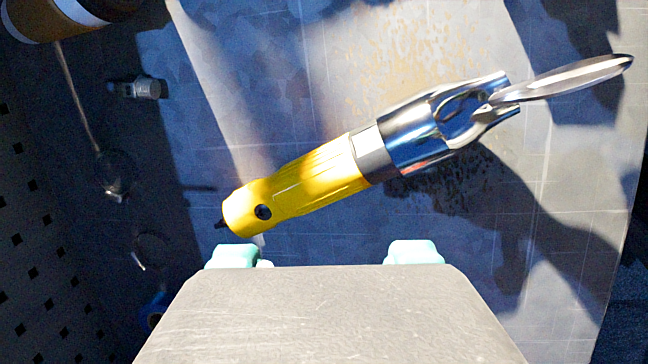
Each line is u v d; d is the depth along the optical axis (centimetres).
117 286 39.6
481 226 28.6
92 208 35.7
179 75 28.3
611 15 21.1
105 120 31.3
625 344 128.5
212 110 29.0
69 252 37.5
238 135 29.4
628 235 68.7
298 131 28.3
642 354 128.9
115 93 29.0
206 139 30.1
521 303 30.7
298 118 27.9
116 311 41.4
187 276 36.7
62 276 36.4
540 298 30.1
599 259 27.7
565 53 22.6
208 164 31.0
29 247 32.9
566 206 26.6
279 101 27.6
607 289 28.6
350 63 25.6
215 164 30.9
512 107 20.6
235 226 27.8
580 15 21.6
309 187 24.9
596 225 26.7
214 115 29.1
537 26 22.4
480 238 29.0
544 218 27.3
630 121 23.3
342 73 26.0
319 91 26.8
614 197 25.6
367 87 26.0
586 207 26.3
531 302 30.4
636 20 20.9
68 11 22.1
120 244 36.8
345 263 32.4
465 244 29.4
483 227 28.6
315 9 24.6
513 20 22.5
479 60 23.9
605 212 26.2
